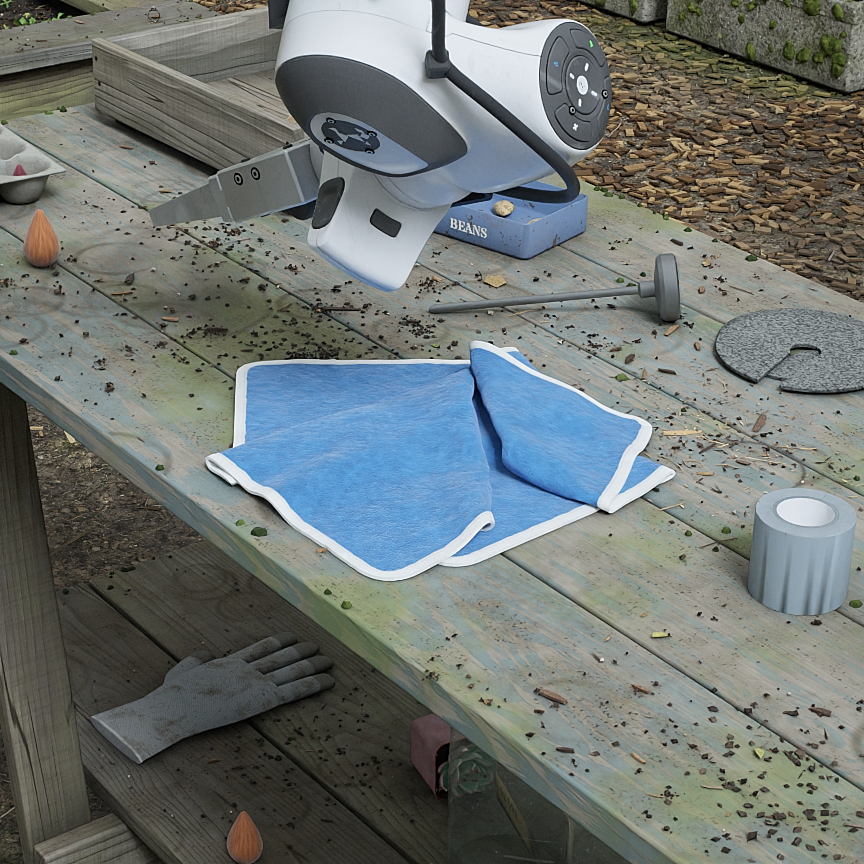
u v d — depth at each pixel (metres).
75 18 3.221
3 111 3.096
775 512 1.150
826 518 1.162
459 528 1.206
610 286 1.555
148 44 1.850
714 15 4.751
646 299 1.535
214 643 1.984
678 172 4.072
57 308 1.499
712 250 1.623
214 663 1.926
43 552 1.713
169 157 1.786
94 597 2.053
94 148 1.802
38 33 3.146
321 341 1.458
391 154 1.128
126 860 1.791
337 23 1.087
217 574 2.097
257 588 2.075
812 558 1.133
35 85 3.113
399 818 1.752
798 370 1.418
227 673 1.908
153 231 1.634
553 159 1.116
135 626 2.022
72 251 1.594
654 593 1.167
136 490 2.874
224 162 1.715
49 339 1.451
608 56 4.724
